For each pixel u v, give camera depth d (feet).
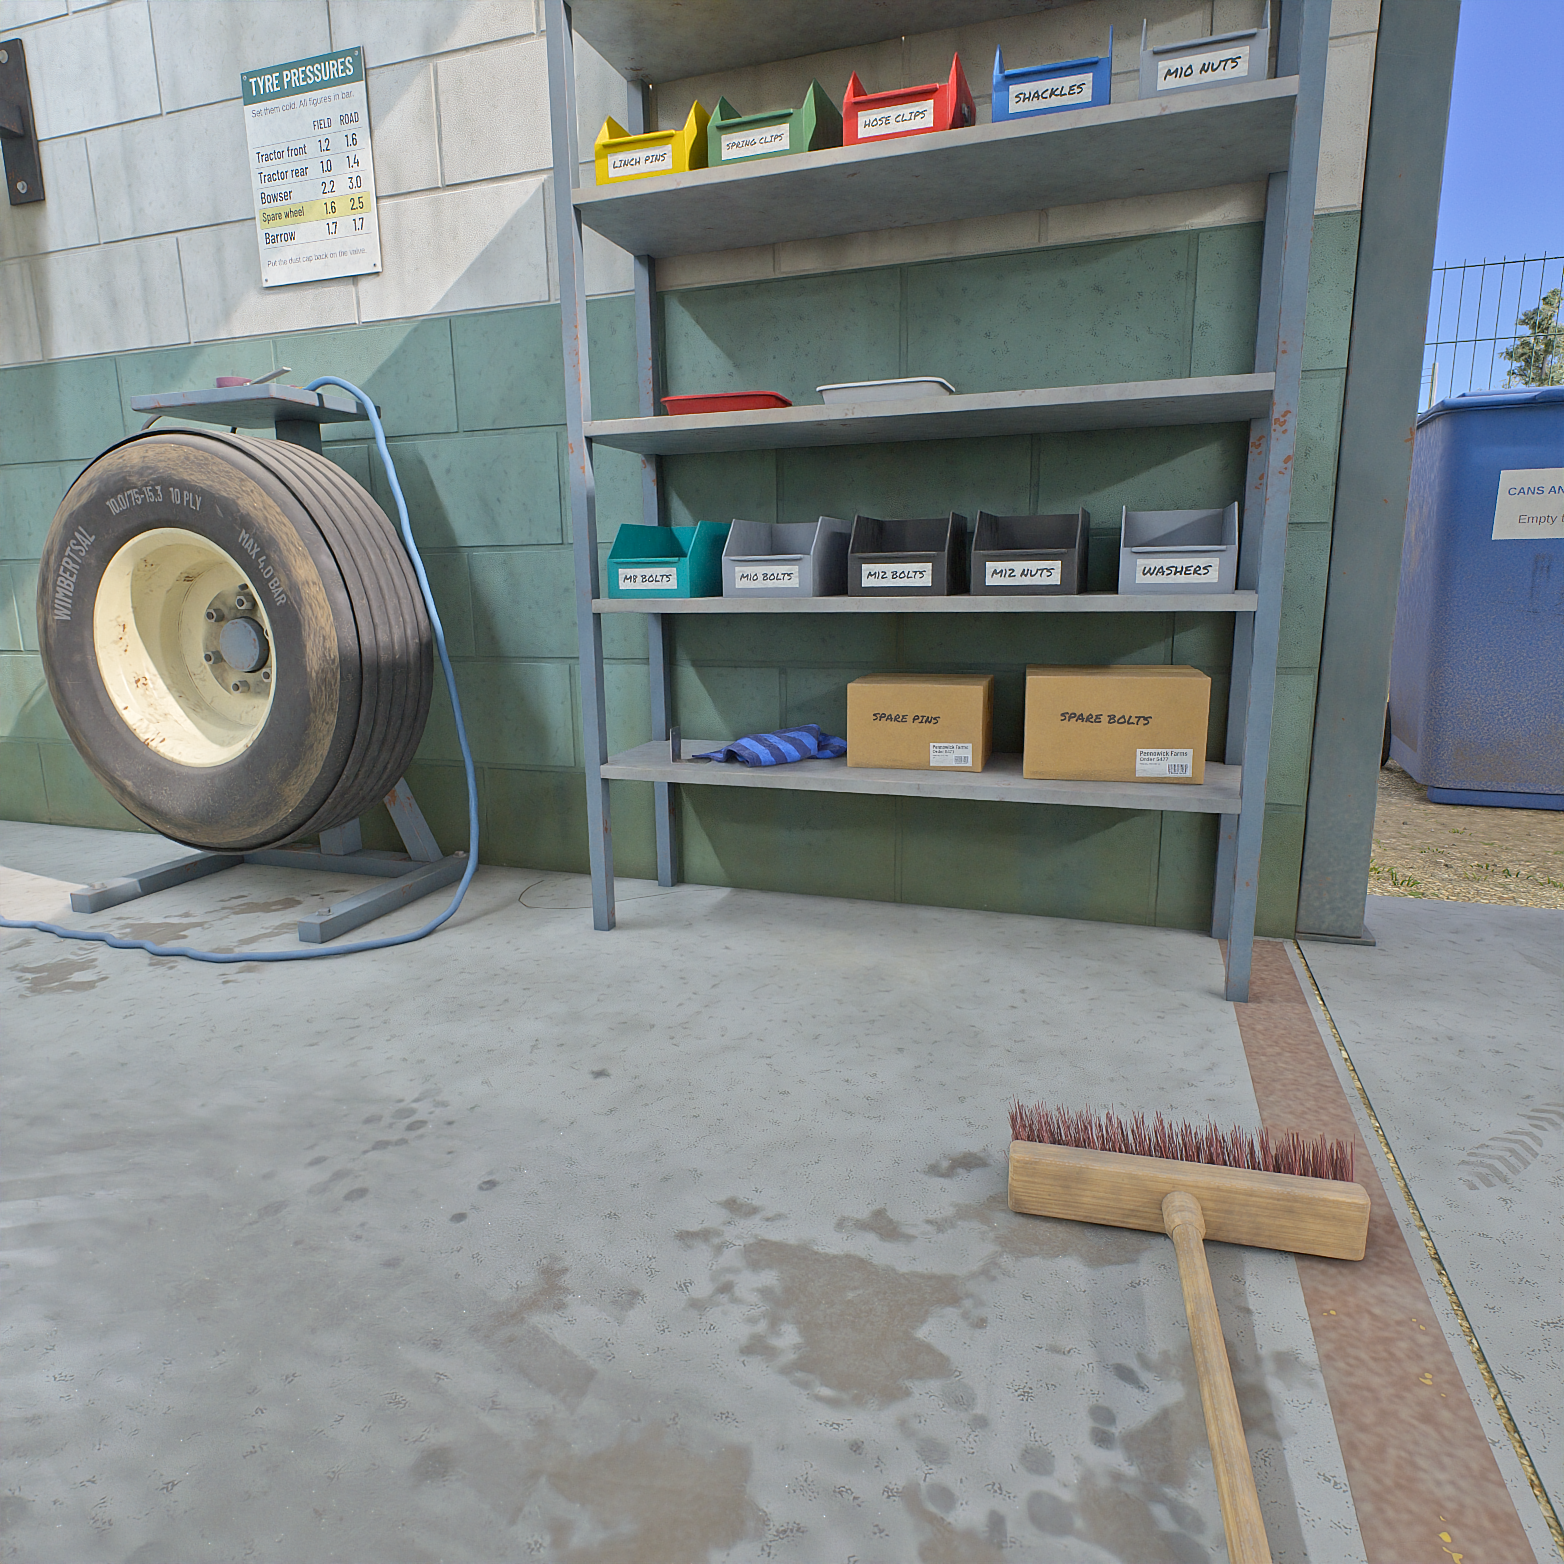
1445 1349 2.643
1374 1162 3.476
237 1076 4.210
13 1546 2.167
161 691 6.344
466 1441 2.412
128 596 6.122
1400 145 4.728
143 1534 2.190
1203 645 5.423
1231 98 4.095
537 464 6.511
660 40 5.307
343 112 6.456
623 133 5.335
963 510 5.696
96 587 6.013
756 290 5.837
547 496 6.532
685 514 6.246
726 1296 2.882
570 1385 2.566
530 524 6.611
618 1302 2.865
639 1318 2.802
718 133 4.863
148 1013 4.841
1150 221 5.123
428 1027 4.641
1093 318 5.294
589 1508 2.234
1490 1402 2.476
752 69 5.612
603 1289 2.918
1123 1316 2.780
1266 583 4.389
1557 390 7.450
